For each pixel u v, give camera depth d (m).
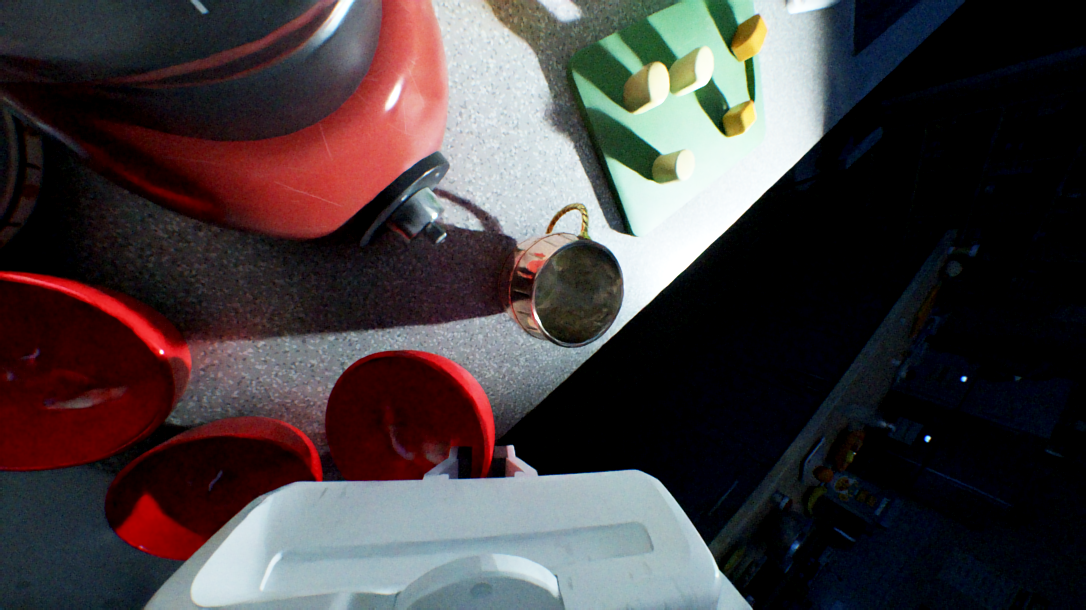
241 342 0.201
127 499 0.158
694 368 1.694
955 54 1.999
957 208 2.227
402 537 0.101
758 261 2.111
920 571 2.360
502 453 0.179
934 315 1.748
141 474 0.163
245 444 0.214
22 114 0.063
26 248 0.141
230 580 0.076
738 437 1.278
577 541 0.109
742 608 0.095
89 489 0.187
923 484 2.475
